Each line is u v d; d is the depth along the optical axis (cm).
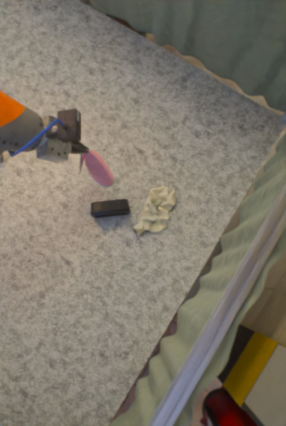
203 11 109.7
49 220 121.9
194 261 119.9
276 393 84.7
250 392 96.6
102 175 107.1
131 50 133.6
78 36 134.4
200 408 188.6
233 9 100.6
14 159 125.6
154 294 117.9
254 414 87.8
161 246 120.7
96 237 121.0
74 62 132.5
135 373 113.4
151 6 121.2
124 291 118.0
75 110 77.3
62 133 77.2
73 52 133.2
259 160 126.3
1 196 123.3
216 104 130.0
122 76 131.6
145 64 132.6
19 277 118.5
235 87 221.6
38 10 136.3
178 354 85.8
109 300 117.4
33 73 131.6
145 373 191.6
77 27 135.1
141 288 118.2
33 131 76.7
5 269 118.9
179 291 118.1
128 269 119.2
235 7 99.6
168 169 125.5
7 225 121.5
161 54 133.4
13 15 135.9
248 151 126.9
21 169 125.0
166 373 90.1
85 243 120.6
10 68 131.9
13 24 135.2
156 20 125.6
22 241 120.6
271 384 89.3
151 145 127.0
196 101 130.1
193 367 58.4
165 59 133.0
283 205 62.7
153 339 115.3
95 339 115.2
